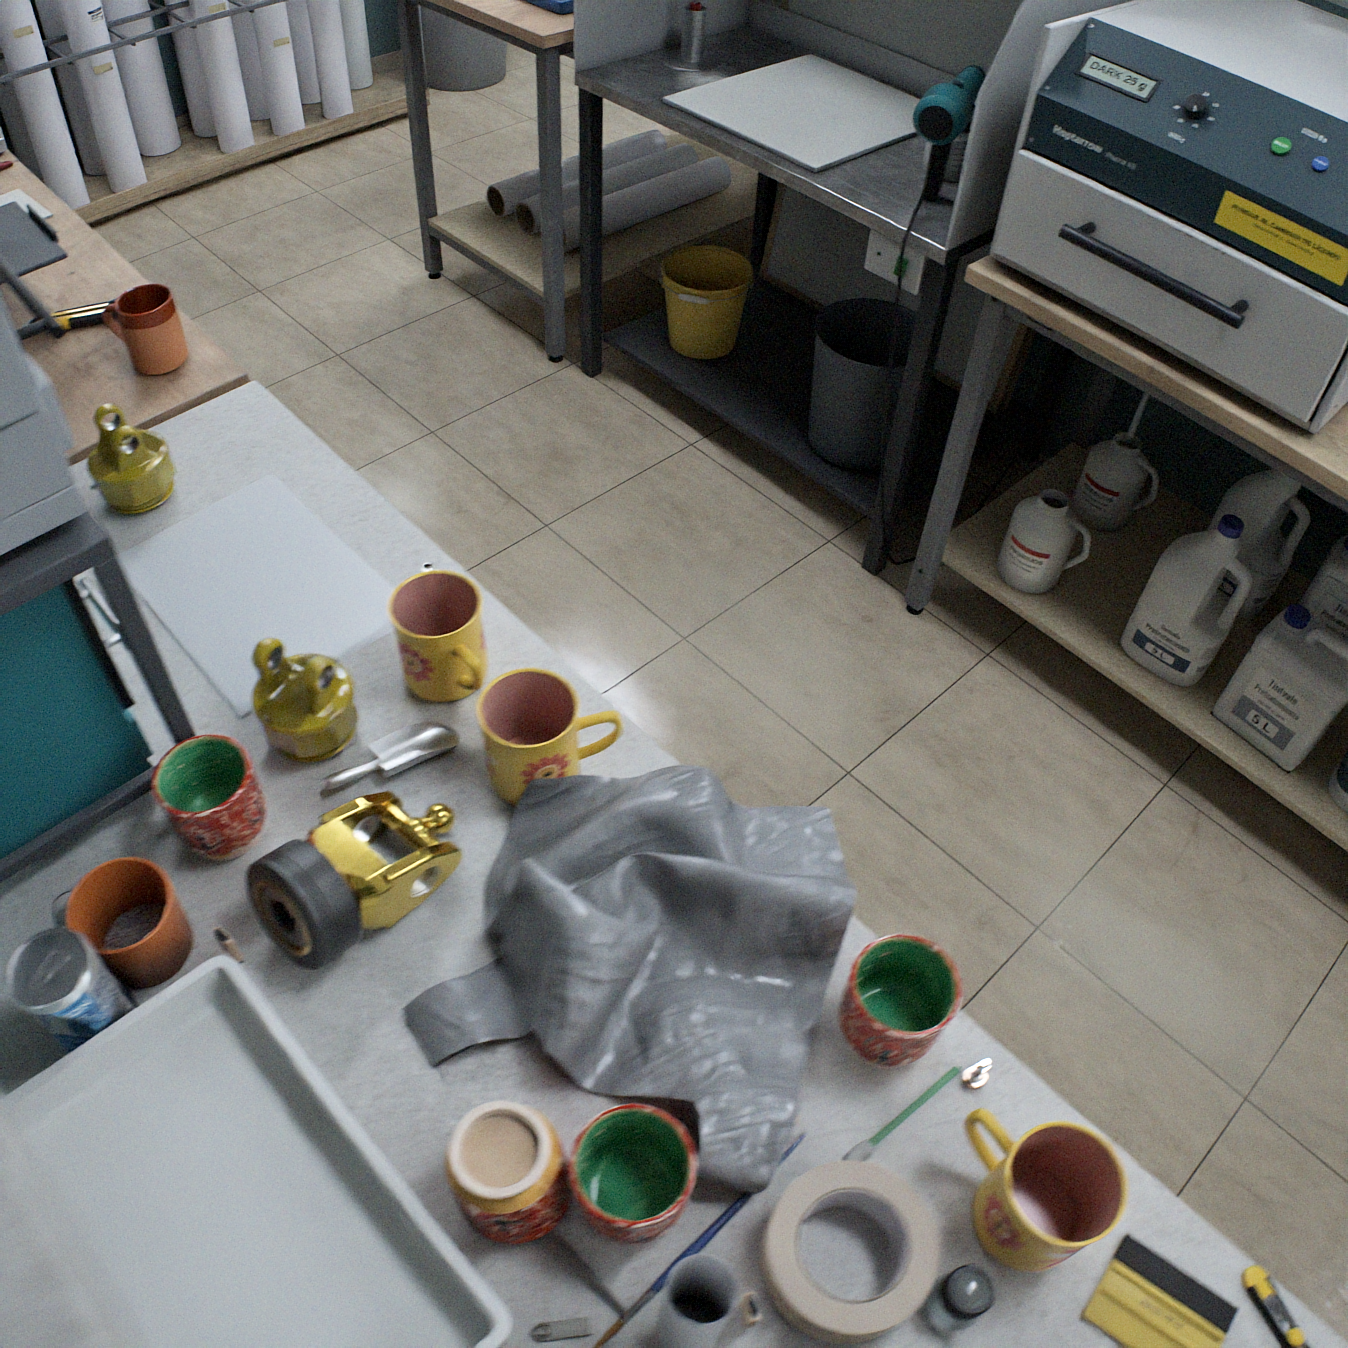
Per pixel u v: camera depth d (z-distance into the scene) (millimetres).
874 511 2355
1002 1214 729
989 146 1754
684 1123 832
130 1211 753
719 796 977
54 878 933
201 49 3346
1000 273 1779
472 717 1079
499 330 3025
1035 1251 719
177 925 862
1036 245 1688
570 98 4116
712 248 2745
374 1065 848
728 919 912
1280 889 1981
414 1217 729
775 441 2568
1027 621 2402
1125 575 2283
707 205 3155
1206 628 1989
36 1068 820
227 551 1206
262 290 3124
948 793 2095
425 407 2783
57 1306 166
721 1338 730
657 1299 746
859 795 2082
